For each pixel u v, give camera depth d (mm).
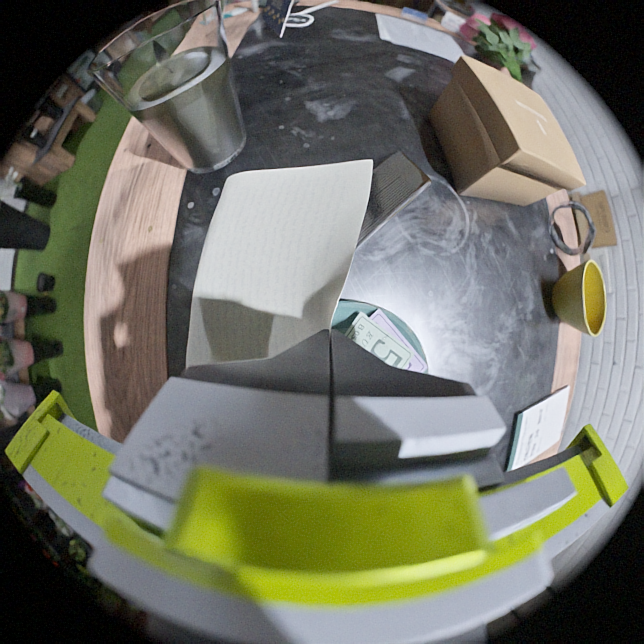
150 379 213
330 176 163
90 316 204
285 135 209
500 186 186
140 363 211
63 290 1017
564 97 334
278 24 94
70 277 1011
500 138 125
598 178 393
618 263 409
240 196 176
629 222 299
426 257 223
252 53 195
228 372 57
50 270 992
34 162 572
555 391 245
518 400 240
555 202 233
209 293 171
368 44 203
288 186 171
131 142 194
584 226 542
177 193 205
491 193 206
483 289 229
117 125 970
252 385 54
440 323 227
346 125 212
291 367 63
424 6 687
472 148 169
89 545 771
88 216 1007
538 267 234
